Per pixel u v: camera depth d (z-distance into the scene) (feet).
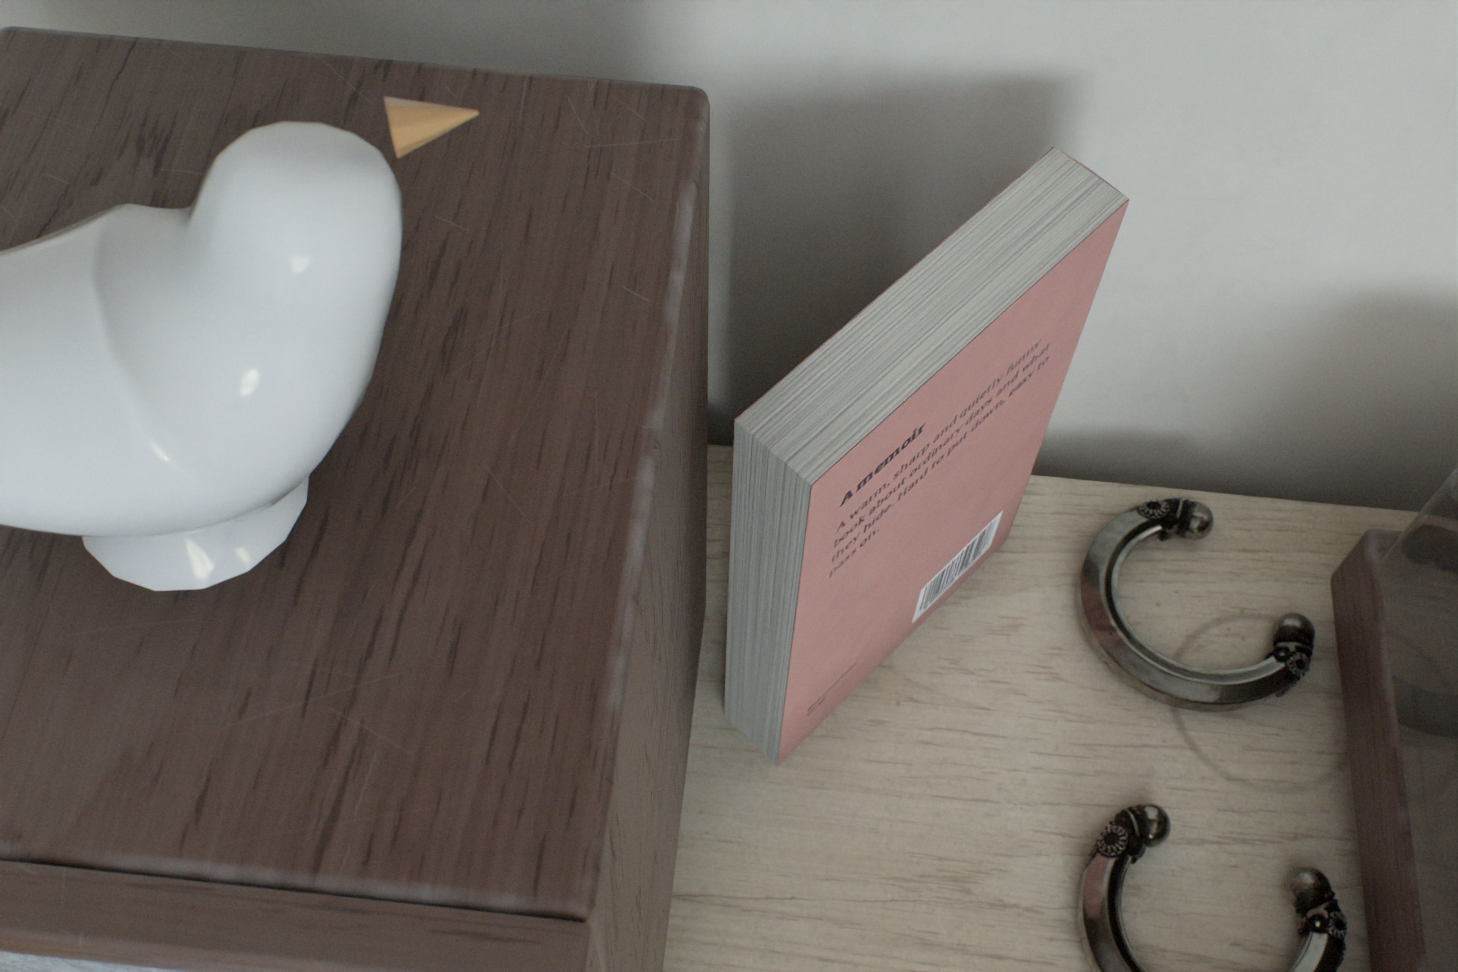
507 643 0.915
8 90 1.125
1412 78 1.466
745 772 1.803
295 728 0.886
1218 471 2.090
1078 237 1.377
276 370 0.790
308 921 0.832
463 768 0.876
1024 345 1.447
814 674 1.654
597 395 1.004
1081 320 1.544
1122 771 1.813
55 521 0.816
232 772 0.872
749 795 1.789
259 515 0.931
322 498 0.961
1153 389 1.942
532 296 1.042
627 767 0.974
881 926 1.717
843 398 1.286
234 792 0.867
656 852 1.359
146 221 0.829
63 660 0.904
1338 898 1.743
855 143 1.616
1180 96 1.515
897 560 1.607
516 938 0.830
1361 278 1.721
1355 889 1.749
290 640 0.913
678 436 1.146
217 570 0.927
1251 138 1.554
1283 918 1.731
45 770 0.871
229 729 0.885
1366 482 2.078
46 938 0.826
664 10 1.486
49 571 0.932
